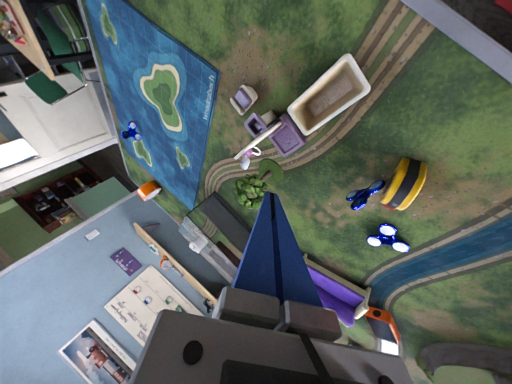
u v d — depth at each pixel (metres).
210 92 0.464
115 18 0.501
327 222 0.498
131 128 0.760
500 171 0.264
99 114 2.577
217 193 0.725
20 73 2.673
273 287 0.100
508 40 0.705
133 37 0.505
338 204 0.447
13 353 1.672
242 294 0.088
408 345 0.604
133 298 2.112
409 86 0.267
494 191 0.280
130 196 2.617
